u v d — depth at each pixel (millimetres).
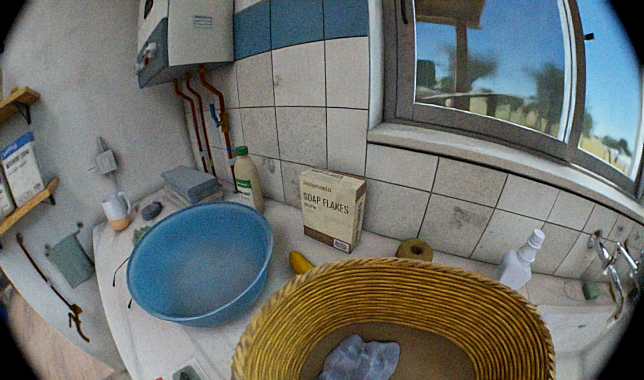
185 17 306
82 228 395
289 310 215
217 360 202
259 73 462
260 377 136
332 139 438
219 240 439
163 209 587
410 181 381
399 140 348
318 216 433
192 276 351
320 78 388
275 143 534
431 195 367
